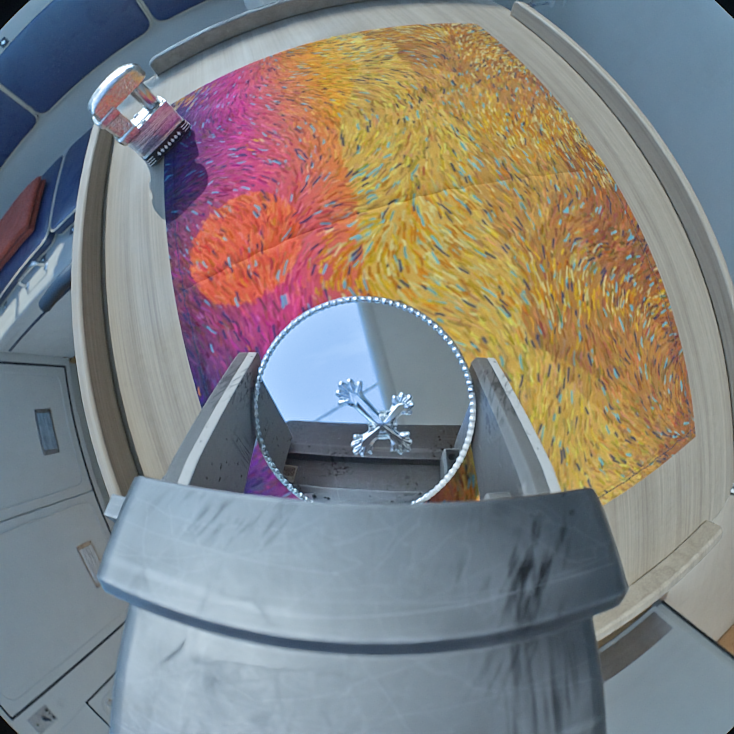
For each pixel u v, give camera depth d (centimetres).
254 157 14.4
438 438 9.5
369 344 9.7
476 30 14.3
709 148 27.0
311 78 14.5
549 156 13.7
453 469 9.4
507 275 13.6
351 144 14.2
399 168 14.0
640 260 13.3
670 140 36.6
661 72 25.3
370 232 13.9
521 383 13.4
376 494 9.5
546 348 13.4
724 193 29.5
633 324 13.2
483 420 8.9
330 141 14.2
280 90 14.6
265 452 9.6
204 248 14.3
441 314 13.6
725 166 25.4
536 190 13.7
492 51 14.2
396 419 9.6
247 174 14.3
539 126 13.7
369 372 9.7
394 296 13.8
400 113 14.1
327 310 9.8
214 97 14.8
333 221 14.0
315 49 14.7
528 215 13.6
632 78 34.3
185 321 14.2
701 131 26.3
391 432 9.4
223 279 14.1
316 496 9.6
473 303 13.6
